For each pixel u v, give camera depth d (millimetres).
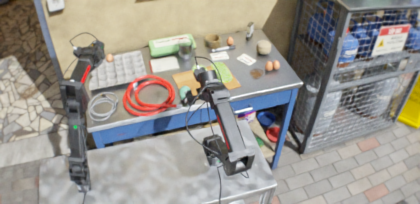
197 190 1334
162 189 1333
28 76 2963
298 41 2098
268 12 2038
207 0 1850
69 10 1616
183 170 1403
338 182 2193
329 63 1796
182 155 1460
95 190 1315
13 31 3594
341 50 1779
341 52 1787
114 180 1355
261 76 1741
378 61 1947
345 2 1531
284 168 2283
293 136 2494
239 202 1926
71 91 1198
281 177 2229
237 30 2063
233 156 1056
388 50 1833
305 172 2262
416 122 2530
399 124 2590
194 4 1842
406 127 2564
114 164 1414
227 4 1909
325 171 2262
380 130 2545
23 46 3344
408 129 2548
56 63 1845
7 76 2967
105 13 1703
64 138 2430
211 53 1879
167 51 1815
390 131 2533
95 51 1341
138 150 1474
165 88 1661
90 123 1482
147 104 1540
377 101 2208
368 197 2095
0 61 3155
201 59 1837
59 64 1857
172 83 1689
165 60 1813
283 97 1776
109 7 1687
